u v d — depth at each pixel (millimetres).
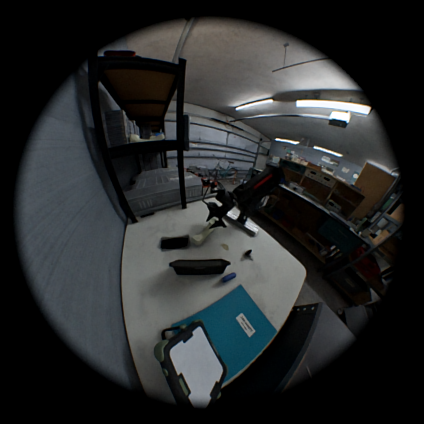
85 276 106
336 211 661
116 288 198
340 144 978
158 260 345
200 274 313
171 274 307
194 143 2458
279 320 163
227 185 3346
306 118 1018
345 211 604
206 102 1603
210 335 148
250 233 521
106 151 225
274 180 382
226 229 538
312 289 622
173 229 502
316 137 1517
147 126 725
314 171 829
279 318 168
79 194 151
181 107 277
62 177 84
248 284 291
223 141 2869
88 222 181
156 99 365
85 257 131
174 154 2369
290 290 244
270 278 302
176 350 72
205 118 2109
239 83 788
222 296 257
